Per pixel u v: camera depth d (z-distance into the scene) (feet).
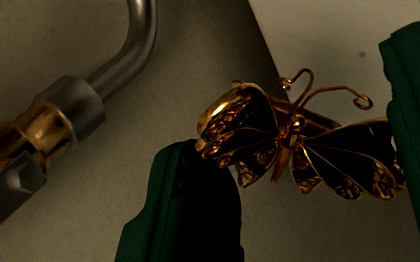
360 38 1.061
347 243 1.801
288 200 1.469
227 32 1.276
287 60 1.203
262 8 1.148
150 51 0.873
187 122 1.130
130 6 0.875
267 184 1.381
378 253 2.063
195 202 0.374
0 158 0.606
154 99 1.051
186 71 1.138
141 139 1.014
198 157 0.407
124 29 0.994
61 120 0.696
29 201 0.802
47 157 0.669
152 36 0.872
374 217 2.039
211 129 0.296
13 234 0.773
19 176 0.555
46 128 0.676
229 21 1.286
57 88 0.721
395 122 0.258
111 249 0.933
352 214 1.849
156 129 1.050
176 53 1.115
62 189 0.856
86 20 0.918
